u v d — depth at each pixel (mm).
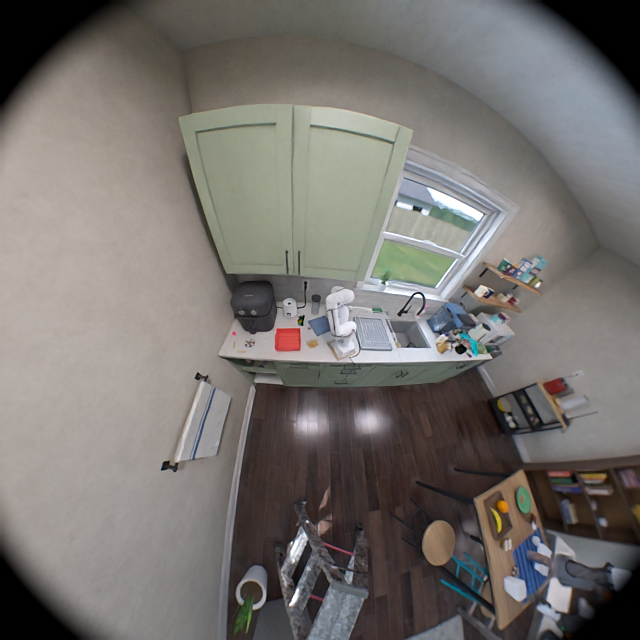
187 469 514
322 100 341
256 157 355
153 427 392
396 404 1629
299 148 342
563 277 862
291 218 534
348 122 282
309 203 496
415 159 499
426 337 1212
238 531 717
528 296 1167
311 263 717
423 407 1614
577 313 751
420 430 1427
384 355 1037
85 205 145
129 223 275
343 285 1185
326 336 1098
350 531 807
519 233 675
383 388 1759
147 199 307
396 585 485
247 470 1058
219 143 301
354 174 412
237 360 1152
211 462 713
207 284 747
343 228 578
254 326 987
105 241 222
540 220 553
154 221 360
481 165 447
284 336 1048
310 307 1298
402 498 982
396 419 1509
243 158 352
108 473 193
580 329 722
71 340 168
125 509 193
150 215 338
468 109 275
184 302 588
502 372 1649
